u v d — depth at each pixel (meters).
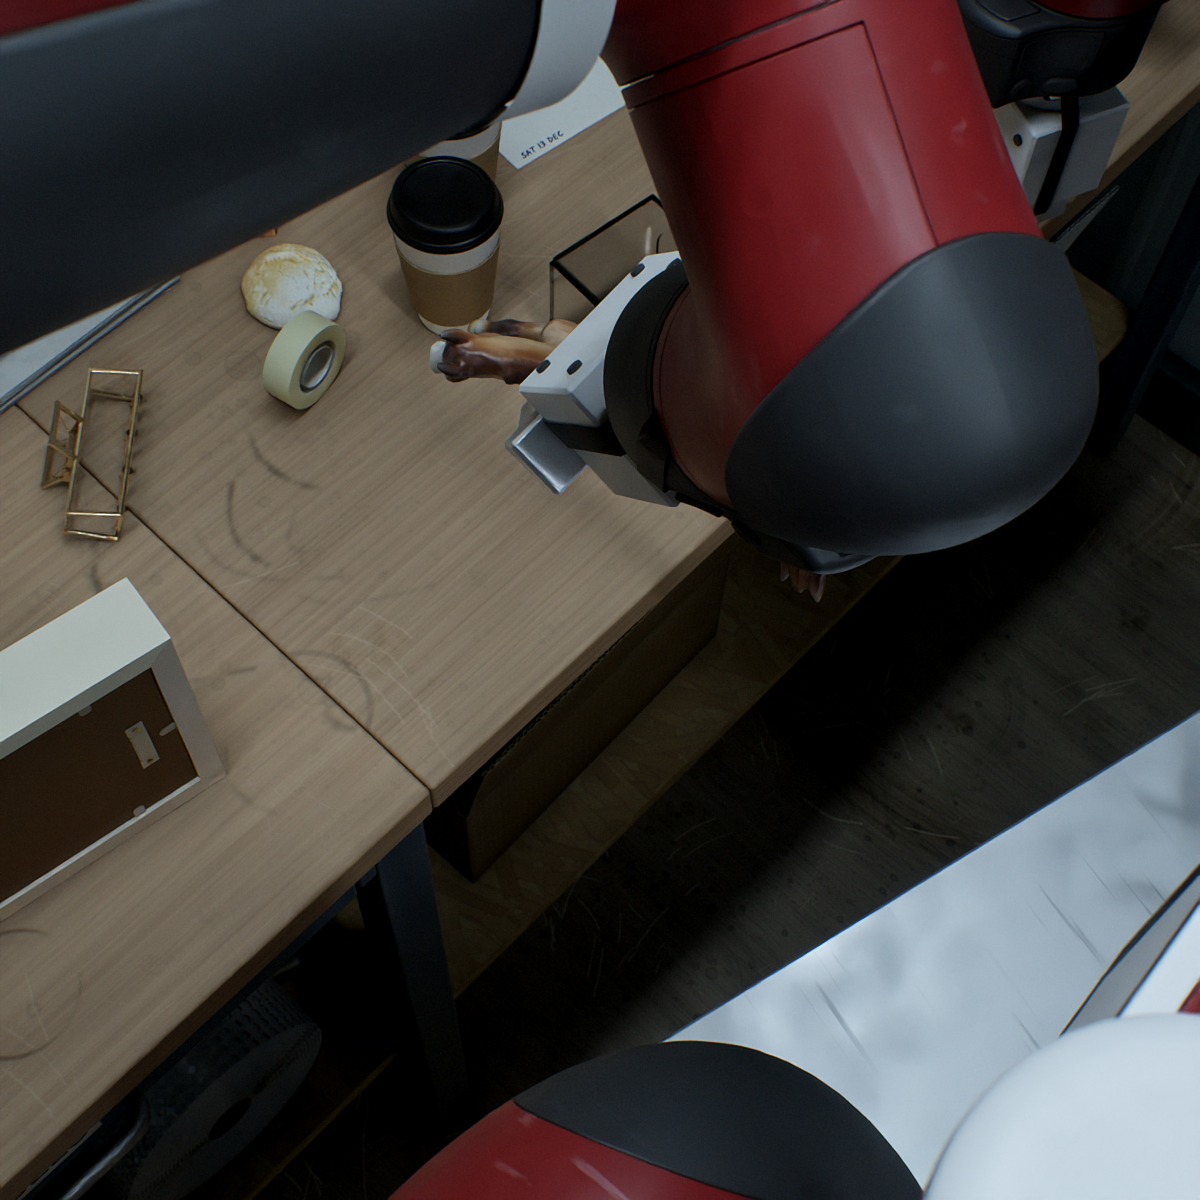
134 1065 0.873
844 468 0.431
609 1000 1.796
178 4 0.282
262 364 1.074
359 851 0.927
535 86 0.364
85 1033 0.878
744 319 0.436
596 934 1.829
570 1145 0.481
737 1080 0.511
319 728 0.960
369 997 1.577
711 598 1.662
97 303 0.306
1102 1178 0.246
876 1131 0.551
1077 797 0.935
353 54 0.311
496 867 1.638
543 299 1.103
